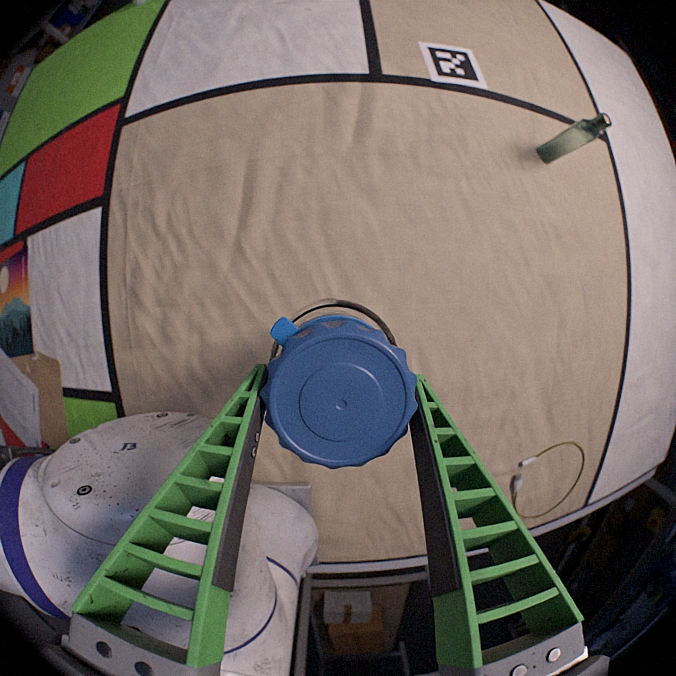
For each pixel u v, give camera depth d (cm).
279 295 36.1
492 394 38.1
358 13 28.9
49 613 6.4
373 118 32.6
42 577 7.2
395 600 128.7
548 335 36.9
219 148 33.1
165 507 6.4
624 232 34.2
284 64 31.0
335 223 34.8
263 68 31.0
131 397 38.1
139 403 38.2
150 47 28.8
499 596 156.9
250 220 34.7
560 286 35.8
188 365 37.4
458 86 31.4
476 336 36.9
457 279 35.8
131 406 38.3
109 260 35.1
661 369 38.1
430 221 34.7
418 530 41.6
